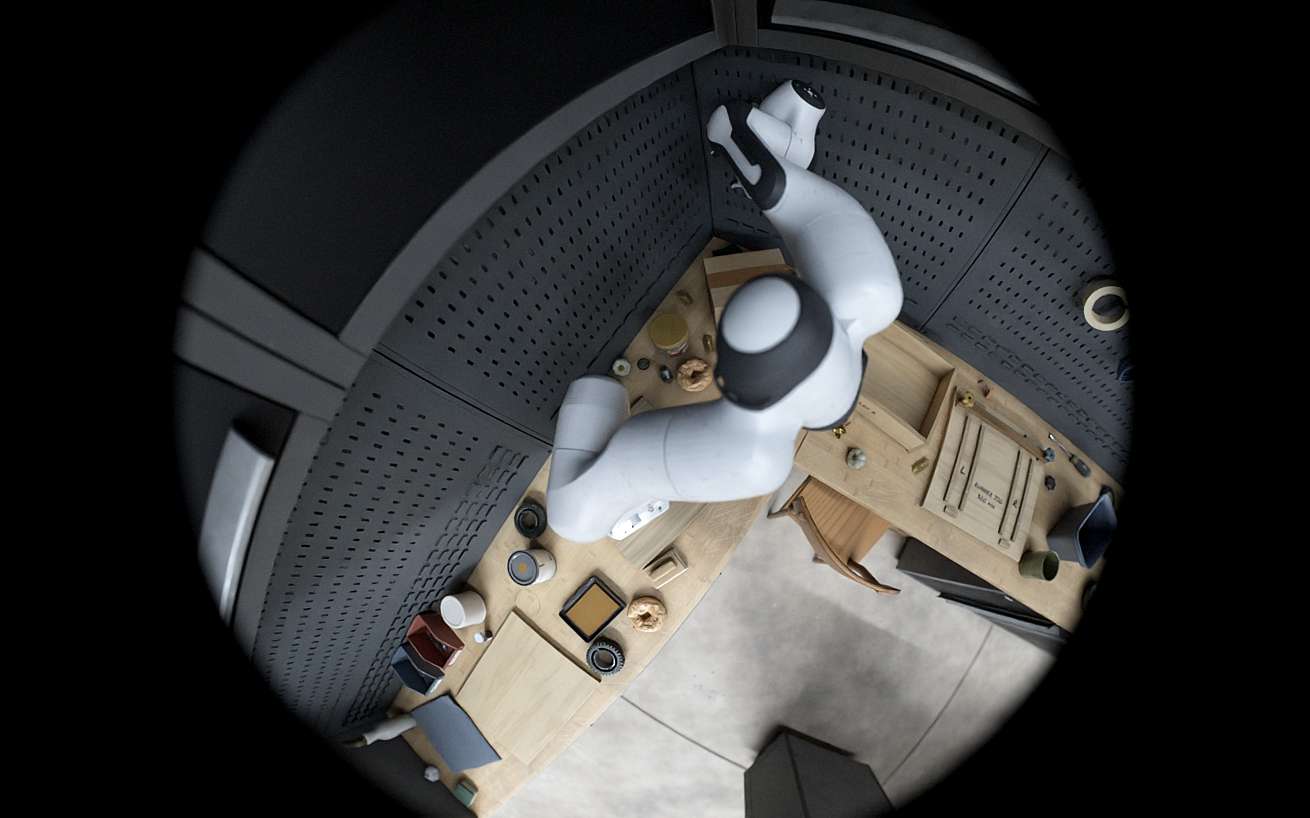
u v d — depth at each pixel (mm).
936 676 1010
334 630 420
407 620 626
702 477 314
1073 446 537
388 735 523
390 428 440
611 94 258
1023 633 750
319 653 386
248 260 101
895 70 227
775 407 277
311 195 119
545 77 198
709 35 286
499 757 579
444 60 132
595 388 489
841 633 1270
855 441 747
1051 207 277
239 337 112
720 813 943
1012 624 750
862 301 265
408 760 545
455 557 724
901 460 701
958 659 1005
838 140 510
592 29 191
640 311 925
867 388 767
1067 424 526
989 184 389
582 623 712
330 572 395
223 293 93
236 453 120
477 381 566
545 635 724
